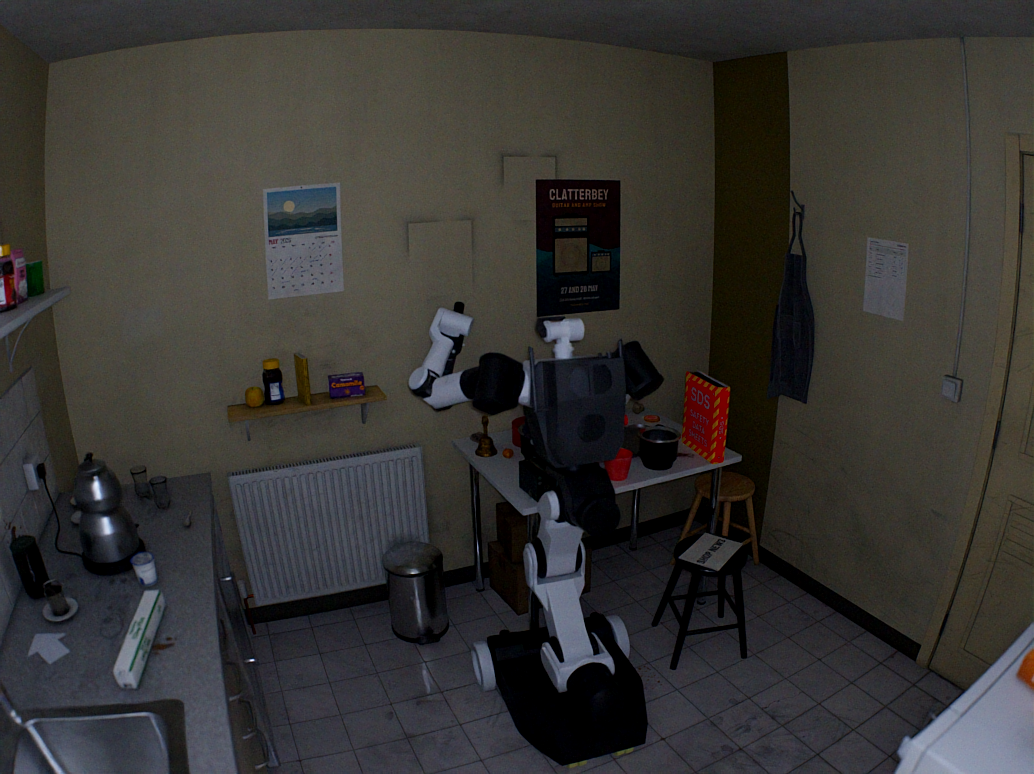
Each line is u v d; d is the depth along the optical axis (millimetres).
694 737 2065
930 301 2138
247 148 2211
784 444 2970
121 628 1216
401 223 2555
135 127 1987
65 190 1917
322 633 2659
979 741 694
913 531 2303
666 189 3042
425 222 2596
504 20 2288
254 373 2442
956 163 1910
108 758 941
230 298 2330
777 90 2643
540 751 1988
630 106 2851
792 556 2975
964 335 2015
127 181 2030
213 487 2465
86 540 1393
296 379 2489
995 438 1915
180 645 1198
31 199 1715
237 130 2175
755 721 2108
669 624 2746
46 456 1743
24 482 1483
